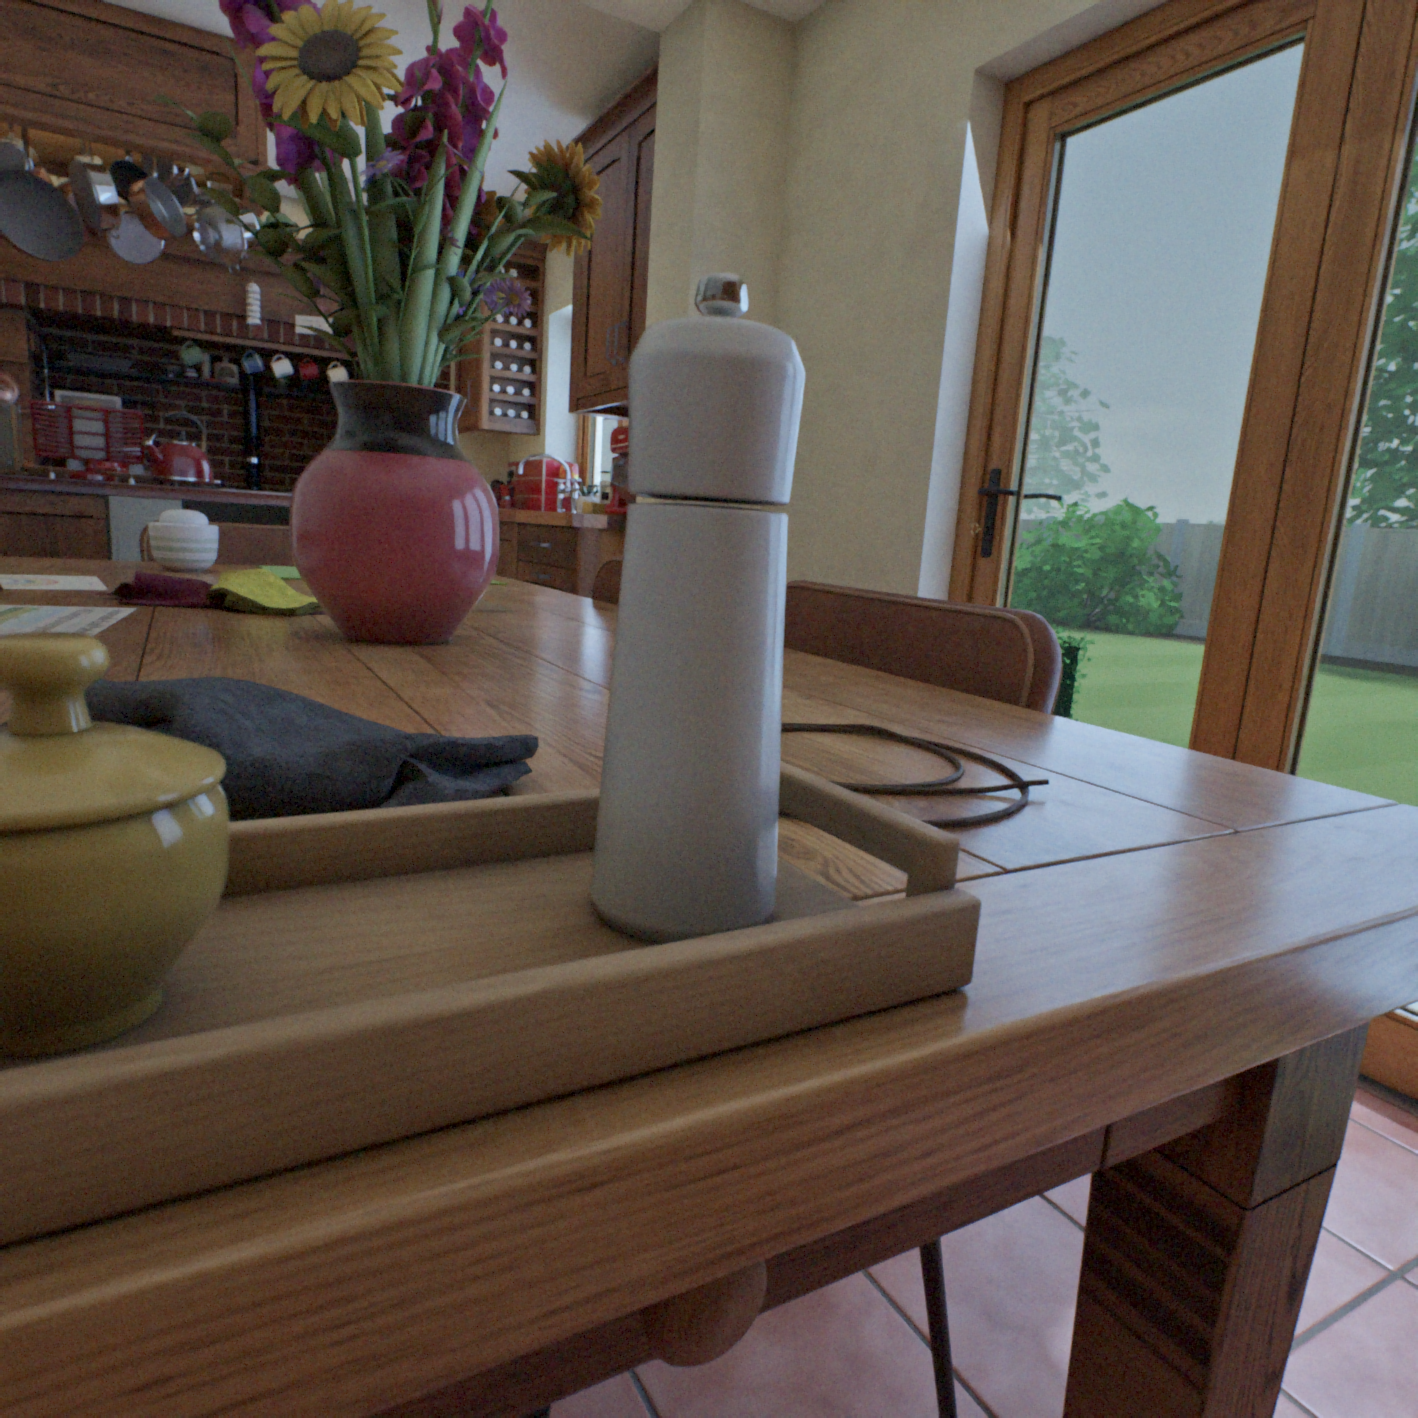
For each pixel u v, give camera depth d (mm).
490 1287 172
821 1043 222
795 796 306
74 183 3262
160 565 1473
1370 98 1562
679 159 2793
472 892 280
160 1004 205
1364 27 1566
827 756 515
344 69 619
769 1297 306
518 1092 187
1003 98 2226
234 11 666
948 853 253
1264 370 1729
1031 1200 1271
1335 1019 322
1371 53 1559
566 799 314
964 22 2189
